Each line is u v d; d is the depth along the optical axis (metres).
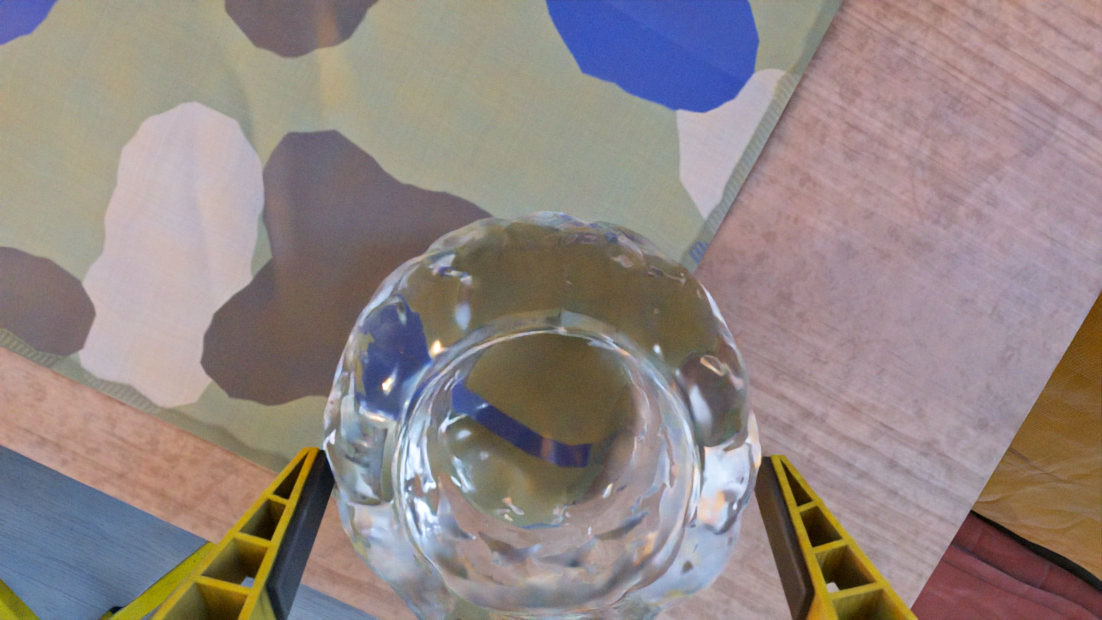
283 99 0.174
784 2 0.177
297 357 0.183
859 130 0.184
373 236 0.180
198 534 0.188
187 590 0.114
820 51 0.181
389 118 0.176
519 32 0.175
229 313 0.180
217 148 0.175
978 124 0.185
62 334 0.179
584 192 0.181
